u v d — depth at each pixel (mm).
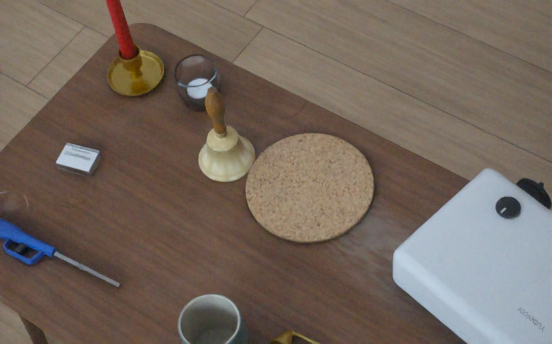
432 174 1470
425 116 2040
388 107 2060
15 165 1542
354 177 1467
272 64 2145
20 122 2120
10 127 2116
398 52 2134
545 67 2080
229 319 1344
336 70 2122
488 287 1266
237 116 1556
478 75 2084
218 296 1293
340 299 1377
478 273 1277
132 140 1548
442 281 1276
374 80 2100
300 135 1514
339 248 1418
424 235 1313
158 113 1572
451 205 1334
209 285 1405
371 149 1502
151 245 1447
